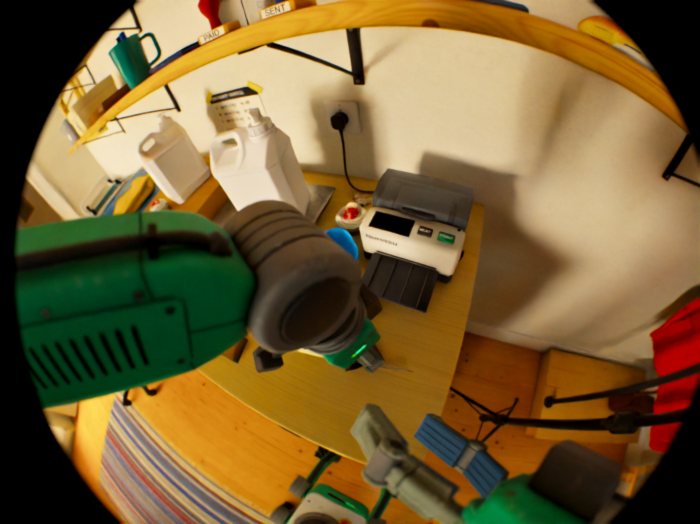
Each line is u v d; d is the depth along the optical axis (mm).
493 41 245
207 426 1086
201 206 567
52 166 776
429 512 68
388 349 409
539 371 1059
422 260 416
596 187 358
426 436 152
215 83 468
